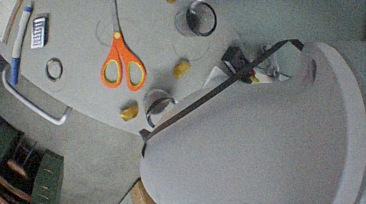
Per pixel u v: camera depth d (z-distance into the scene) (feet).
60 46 0.363
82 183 3.439
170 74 0.747
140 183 4.698
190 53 0.764
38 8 0.185
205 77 0.894
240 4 0.583
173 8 0.601
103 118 0.615
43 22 0.232
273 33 0.609
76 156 3.093
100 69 0.528
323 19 0.239
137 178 5.054
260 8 0.509
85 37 0.429
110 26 0.479
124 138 4.018
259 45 0.830
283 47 0.642
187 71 0.800
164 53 0.681
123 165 4.371
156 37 0.623
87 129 3.164
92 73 0.511
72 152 2.969
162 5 0.565
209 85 0.861
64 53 0.389
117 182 4.501
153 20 0.578
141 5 0.513
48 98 2.132
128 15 0.503
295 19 0.389
